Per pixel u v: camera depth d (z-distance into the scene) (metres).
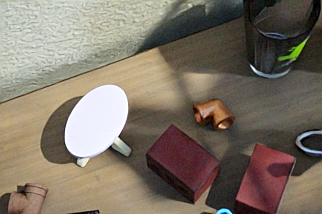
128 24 1.160
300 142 1.133
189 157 1.088
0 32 1.057
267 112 1.160
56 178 1.136
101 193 1.128
